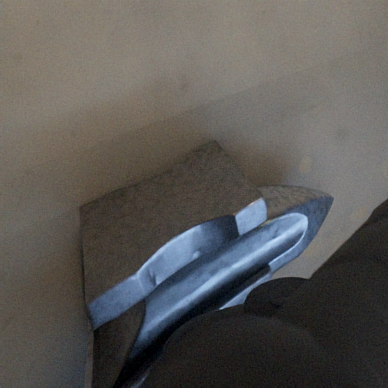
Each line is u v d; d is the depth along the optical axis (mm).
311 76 178
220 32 156
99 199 135
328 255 188
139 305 124
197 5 151
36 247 131
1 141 124
